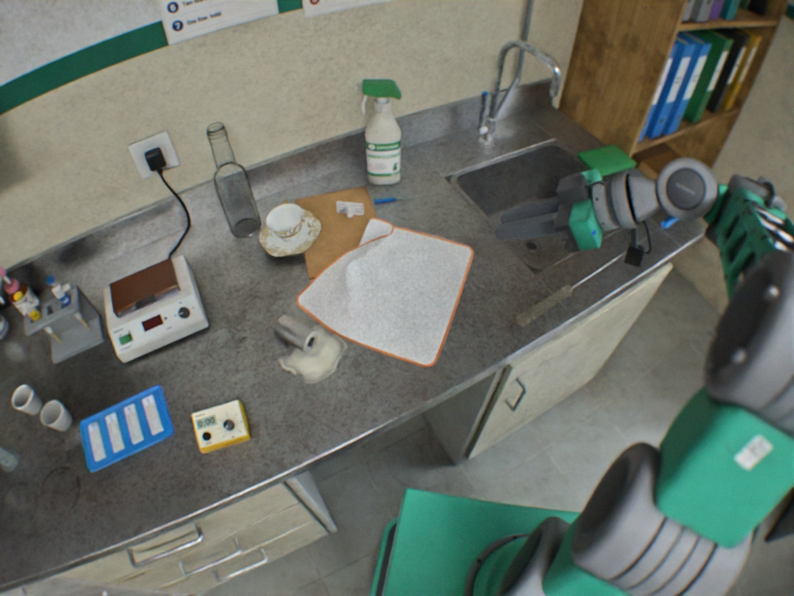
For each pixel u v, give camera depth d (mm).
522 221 604
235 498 619
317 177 1063
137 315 743
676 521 230
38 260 803
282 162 981
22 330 790
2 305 813
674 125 1201
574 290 850
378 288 855
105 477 618
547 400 1385
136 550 656
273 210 911
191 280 797
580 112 1261
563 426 1578
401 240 932
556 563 324
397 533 557
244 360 761
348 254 898
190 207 935
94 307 788
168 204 899
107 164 778
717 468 210
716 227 424
